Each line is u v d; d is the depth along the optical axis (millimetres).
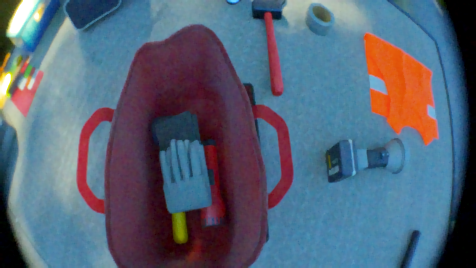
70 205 482
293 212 506
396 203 505
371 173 536
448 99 634
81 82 606
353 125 580
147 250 402
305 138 565
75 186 501
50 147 531
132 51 641
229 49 645
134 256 343
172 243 465
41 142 534
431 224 470
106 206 306
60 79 611
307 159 548
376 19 742
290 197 517
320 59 647
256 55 641
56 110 572
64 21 710
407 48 708
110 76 612
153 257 404
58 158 522
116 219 325
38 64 638
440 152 557
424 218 481
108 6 640
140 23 679
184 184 426
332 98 605
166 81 521
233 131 503
